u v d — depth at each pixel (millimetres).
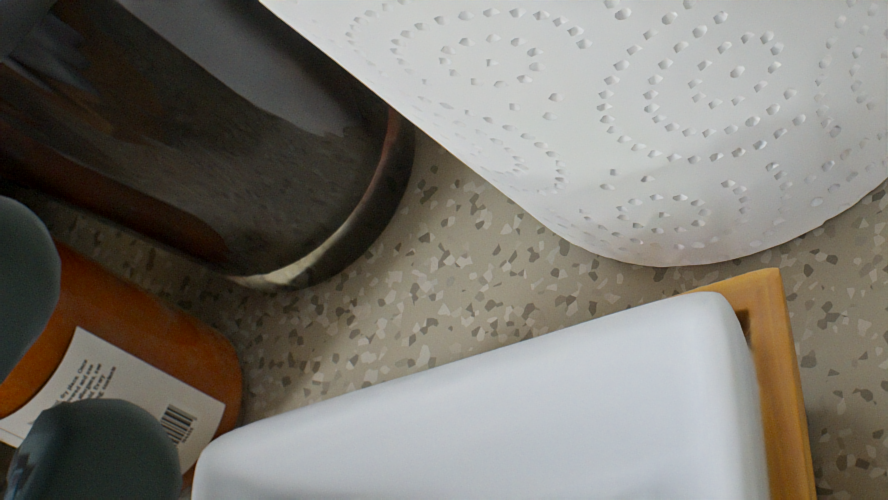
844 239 372
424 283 417
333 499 358
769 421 320
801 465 313
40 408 378
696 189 356
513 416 340
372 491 356
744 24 324
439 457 349
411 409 342
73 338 378
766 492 311
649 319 326
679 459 340
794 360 334
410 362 409
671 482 339
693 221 368
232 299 443
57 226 484
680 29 318
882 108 359
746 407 310
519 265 407
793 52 335
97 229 476
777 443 317
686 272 386
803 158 356
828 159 360
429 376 340
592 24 310
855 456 350
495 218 416
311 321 428
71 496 164
